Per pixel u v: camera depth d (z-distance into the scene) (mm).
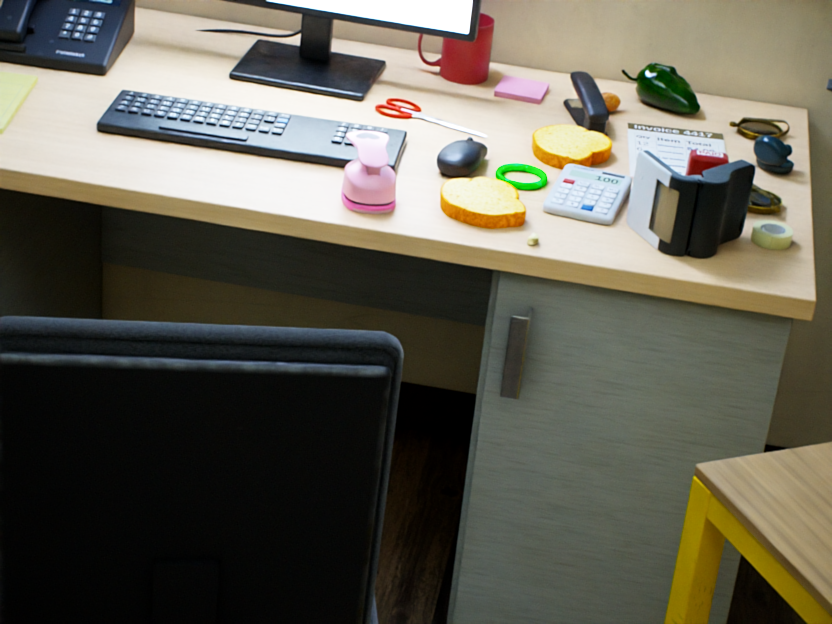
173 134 2688
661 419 2595
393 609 2992
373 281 3331
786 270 2518
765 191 2684
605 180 2681
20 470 1934
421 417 3458
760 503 2045
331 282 3347
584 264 2480
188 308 3440
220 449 1940
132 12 3023
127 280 3435
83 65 2886
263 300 3405
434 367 3408
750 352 2525
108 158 2626
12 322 1879
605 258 2498
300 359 1914
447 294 3317
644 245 2545
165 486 1961
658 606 2739
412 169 2696
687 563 2146
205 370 1884
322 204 2562
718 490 2067
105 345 1888
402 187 2638
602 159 2776
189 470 1952
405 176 2672
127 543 2000
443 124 2848
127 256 3395
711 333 2521
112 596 2040
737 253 2551
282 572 2041
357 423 1936
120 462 1939
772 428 3345
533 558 2738
